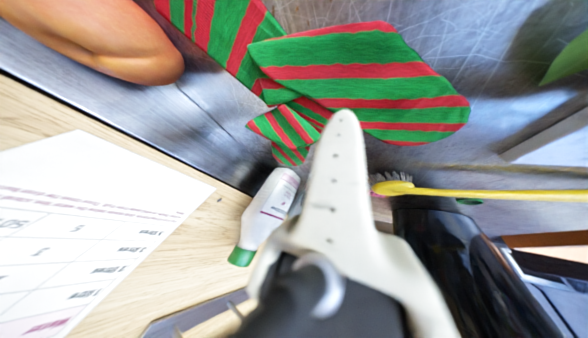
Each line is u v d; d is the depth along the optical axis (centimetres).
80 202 11.0
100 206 11.9
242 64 12.1
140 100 14.3
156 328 15.4
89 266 11.5
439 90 9.6
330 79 10.9
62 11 6.9
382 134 14.9
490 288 18.9
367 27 7.8
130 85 13.6
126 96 13.4
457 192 16.6
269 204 23.6
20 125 9.0
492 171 15.7
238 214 26.3
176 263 17.3
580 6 5.9
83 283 11.3
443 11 7.0
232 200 24.8
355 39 8.3
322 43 8.7
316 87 11.5
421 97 10.3
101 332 12.3
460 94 9.9
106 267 12.3
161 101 15.8
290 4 8.2
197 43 11.5
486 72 8.6
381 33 7.8
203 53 12.3
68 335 10.8
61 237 10.4
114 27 8.0
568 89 8.3
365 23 7.7
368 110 12.7
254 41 10.2
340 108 13.2
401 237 30.1
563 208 18.1
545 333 15.7
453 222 26.8
